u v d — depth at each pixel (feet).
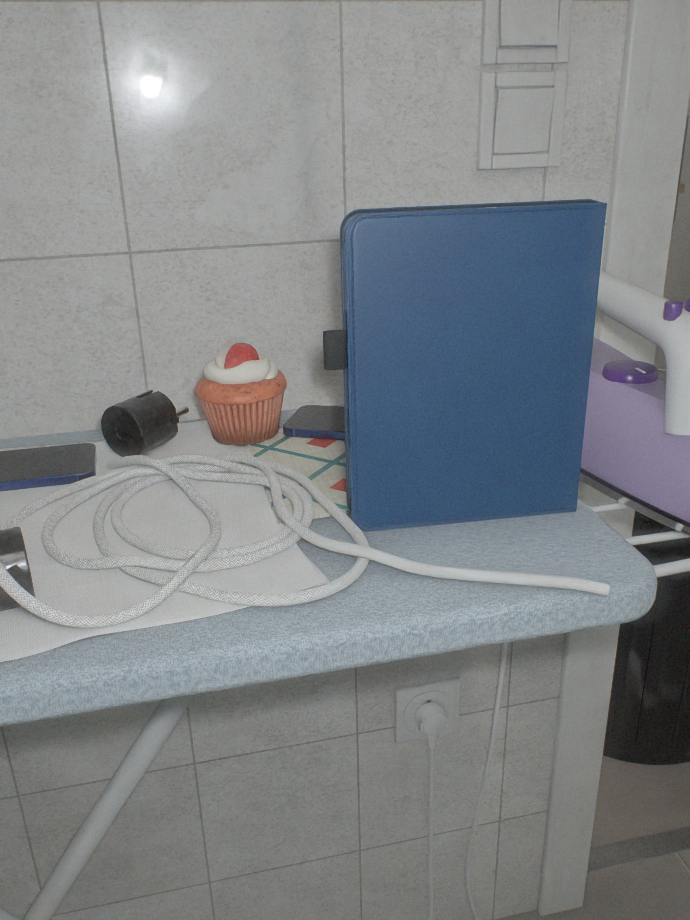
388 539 1.748
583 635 3.362
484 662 3.354
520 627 1.530
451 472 1.754
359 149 2.462
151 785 3.212
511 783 3.664
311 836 3.512
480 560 1.660
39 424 2.565
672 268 9.603
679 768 4.874
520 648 3.369
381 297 1.580
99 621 1.448
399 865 3.705
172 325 2.539
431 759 3.376
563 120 2.537
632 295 1.998
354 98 2.404
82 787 3.140
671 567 1.726
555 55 2.456
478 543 1.723
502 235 1.569
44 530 1.768
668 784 4.764
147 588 1.586
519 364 1.680
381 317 1.595
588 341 1.683
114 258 2.425
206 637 1.443
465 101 2.478
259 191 2.444
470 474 1.763
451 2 2.363
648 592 1.584
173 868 3.405
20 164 2.273
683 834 4.435
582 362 1.700
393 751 3.430
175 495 1.965
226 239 2.476
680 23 2.491
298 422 2.285
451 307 1.609
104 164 2.321
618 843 4.392
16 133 2.242
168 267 2.469
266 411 2.178
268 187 2.446
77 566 1.645
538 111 2.503
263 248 2.511
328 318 2.643
